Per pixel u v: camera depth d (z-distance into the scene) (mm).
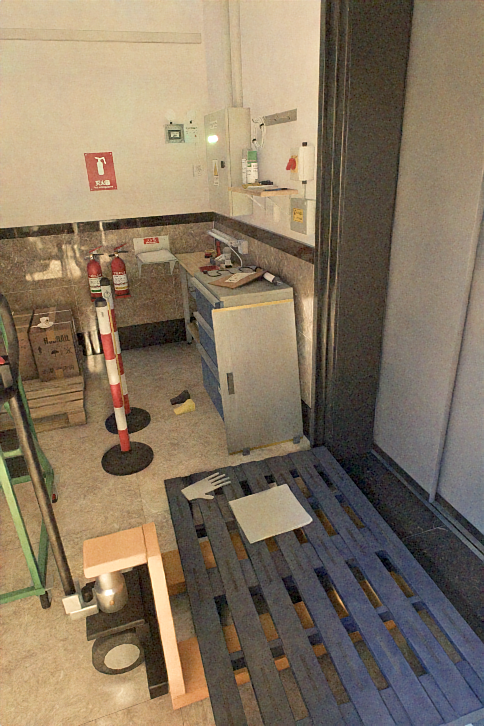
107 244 3592
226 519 1844
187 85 3365
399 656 1312
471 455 1834
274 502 1908
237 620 1435
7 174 3227
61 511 2157
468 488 1882
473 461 1829
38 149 3228
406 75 1773
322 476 2175
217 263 3250
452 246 1693
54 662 1505
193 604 1493
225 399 2421
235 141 2719
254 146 2714
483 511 1822
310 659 1315
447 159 1647
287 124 2252
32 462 1173
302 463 2146
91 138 3303
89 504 2193
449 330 1780
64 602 1353
